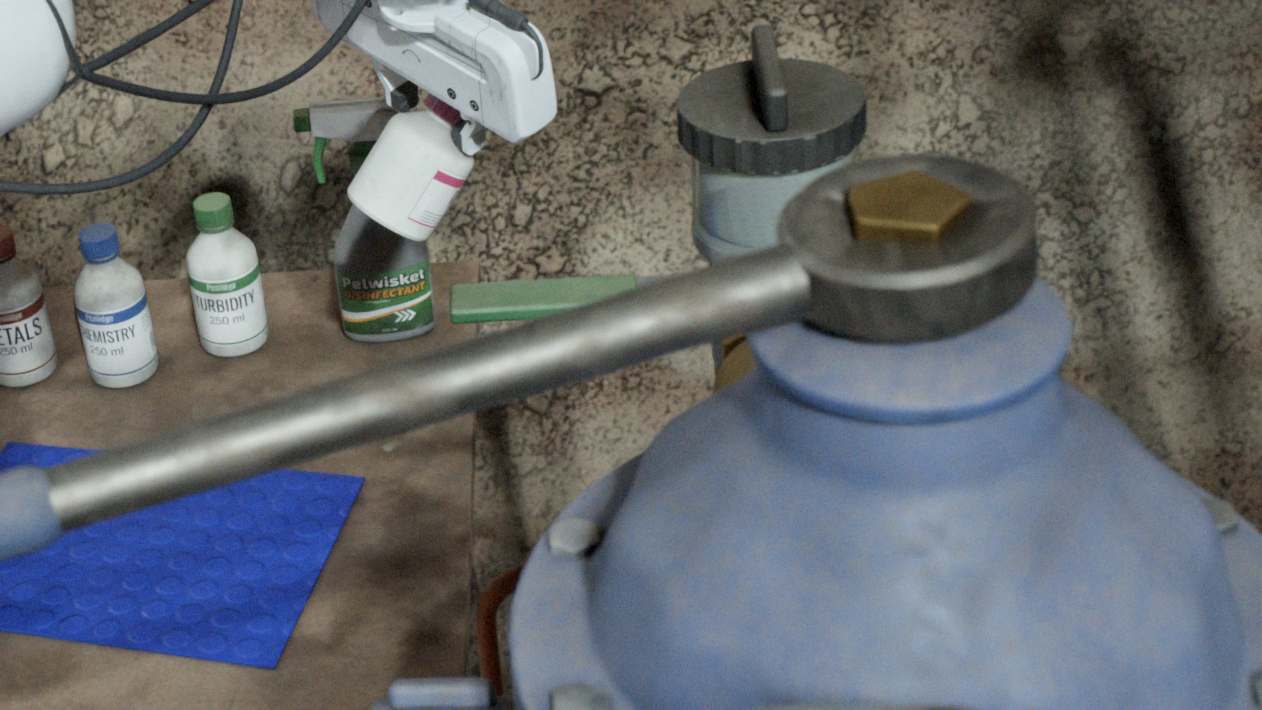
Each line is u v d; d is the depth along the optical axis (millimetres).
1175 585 678
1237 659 703
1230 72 2260
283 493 1658
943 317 654
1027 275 662
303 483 1665
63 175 2562
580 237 2400
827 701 671
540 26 2359
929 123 2312
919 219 665
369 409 671
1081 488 681
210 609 1550
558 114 2380
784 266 675
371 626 1509
